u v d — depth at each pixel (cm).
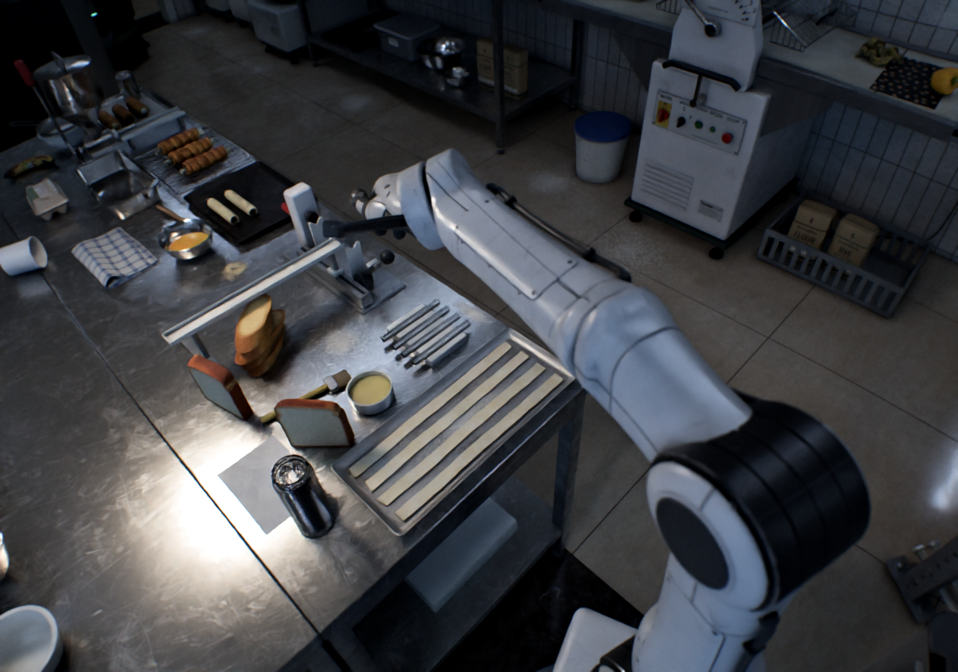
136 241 169.1
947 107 195.1
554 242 49.2
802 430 34.2
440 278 282.0
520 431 120.8
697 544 34.2
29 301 155.0
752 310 258.2
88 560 106.4
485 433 120.0
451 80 357.8
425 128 376.8
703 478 33.7
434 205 58.3
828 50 226.2
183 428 125.4
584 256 47.1
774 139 252.0
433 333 136.7
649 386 37.9
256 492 114.6
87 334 145.5
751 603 33.1
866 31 237.4
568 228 302.8
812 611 174.8
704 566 34.5
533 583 185.1
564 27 358.2
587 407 228.1
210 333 143.8
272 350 136.4
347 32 428.2
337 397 129.0
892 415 219.0
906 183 270.7
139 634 97.4
